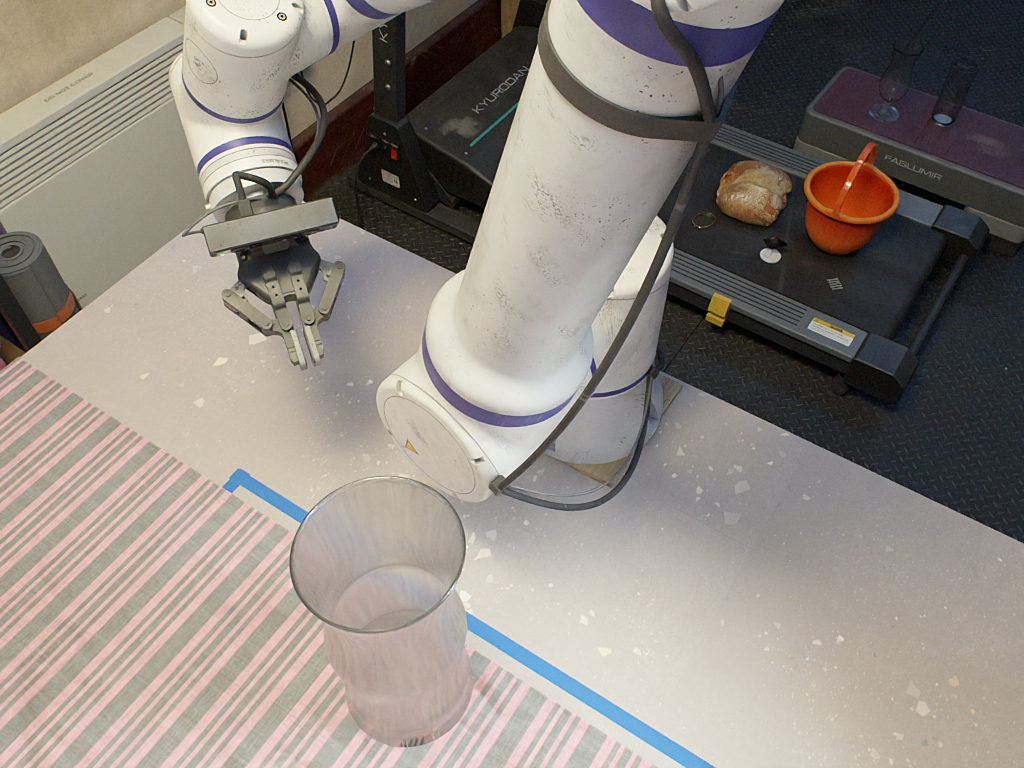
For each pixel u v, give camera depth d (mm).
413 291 1340
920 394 2163
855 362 2042
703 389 2175
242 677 985
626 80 492
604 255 635
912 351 2111
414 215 2531
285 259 927
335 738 945
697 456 1160
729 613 1029
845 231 2137
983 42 3082
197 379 1240
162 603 1038
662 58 474
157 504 1118
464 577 1058
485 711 962
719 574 1059
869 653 1000
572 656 999
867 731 949
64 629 1019
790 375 2200
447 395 828
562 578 1057
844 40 3093
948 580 1053
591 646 1006
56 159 1783
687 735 947
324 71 2454
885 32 3122
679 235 2297
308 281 926
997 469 2033
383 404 929
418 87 2791
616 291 935
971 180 2367
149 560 1072
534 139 569
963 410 2133
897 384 2014
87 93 1772
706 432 1183
